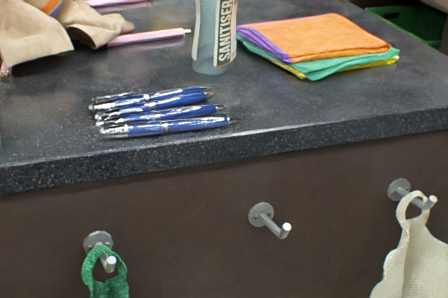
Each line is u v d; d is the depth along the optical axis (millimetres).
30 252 626
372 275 821
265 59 822
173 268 699
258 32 844
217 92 728
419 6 3181
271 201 706
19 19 766
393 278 744
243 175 677
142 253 675
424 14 3157
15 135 619
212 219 688
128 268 677
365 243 789
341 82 771
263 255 738
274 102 713
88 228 637
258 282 754
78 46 826
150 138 628
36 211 608
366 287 827
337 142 697
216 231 697
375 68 816
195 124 639
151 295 705
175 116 655
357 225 771
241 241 716
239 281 742
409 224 758
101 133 613
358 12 1014
